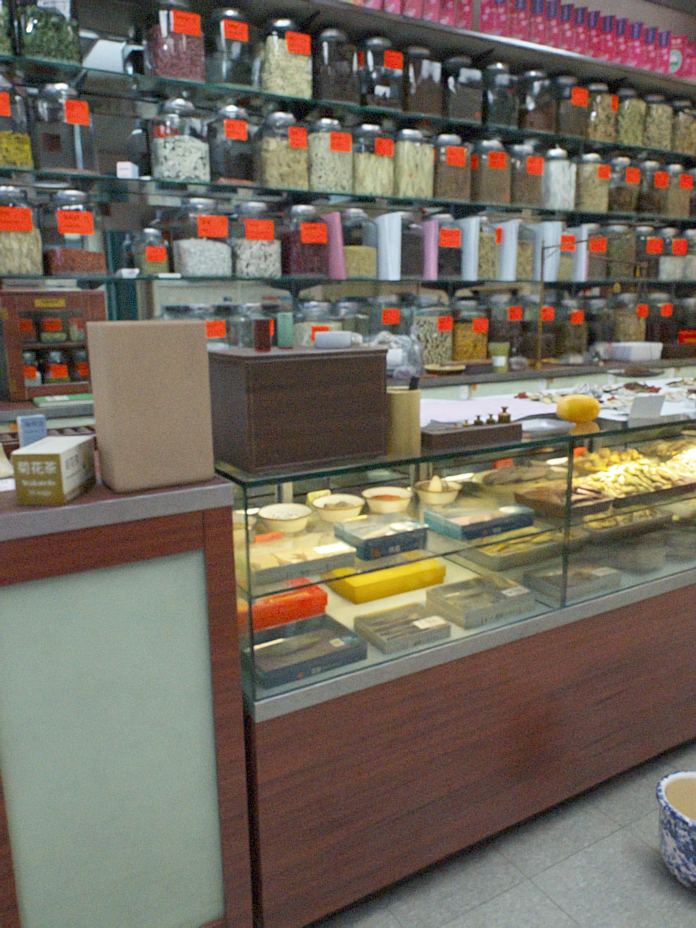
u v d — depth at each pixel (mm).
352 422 1266
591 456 2041
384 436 1306
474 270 3510
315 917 1394
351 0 2922
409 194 3285
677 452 2174
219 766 1225
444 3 3147
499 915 1486
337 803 1370
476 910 1499
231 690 1210
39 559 1015
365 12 2914
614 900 1520
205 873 1262
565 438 1679
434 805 1504
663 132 4038
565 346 4011
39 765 1079
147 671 1139
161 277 2786
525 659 1566
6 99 2424
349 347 1296
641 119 3946
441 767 1495
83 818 1130
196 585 1155
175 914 1246
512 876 1587
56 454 1013
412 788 1463
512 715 1577
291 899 1356
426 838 1510
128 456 1079
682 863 1509
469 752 1529
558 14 3434
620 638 1723
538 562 1924
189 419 1121
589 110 3785
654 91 4065
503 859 1636
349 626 1556
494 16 3299
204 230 2827
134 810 1171
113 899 1181
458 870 1605
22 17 2417
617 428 1764
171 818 1209
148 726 1157
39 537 1010
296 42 2882
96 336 1072
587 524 2085
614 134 3867
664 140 4045
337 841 1387
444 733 1481
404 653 1432
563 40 3509
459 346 3637
